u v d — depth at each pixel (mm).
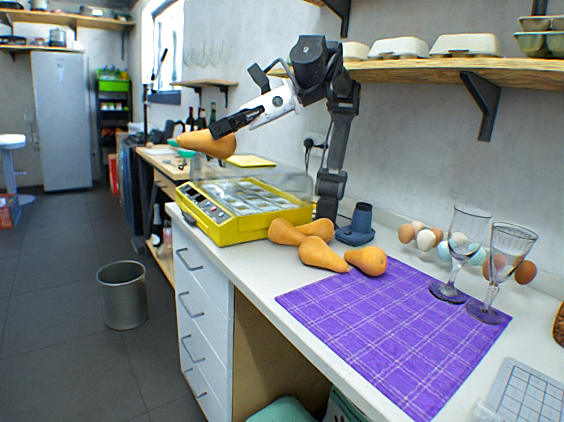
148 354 1438
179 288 1084
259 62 1481
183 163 1527
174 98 2547
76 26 3494
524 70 457
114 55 3995
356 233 837
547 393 362
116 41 3947
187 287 997
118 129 4161
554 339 478
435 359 428
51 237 2501
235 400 872
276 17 1325
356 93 801
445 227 840
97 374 1278
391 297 582
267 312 540
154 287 1987
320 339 460
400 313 534
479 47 561
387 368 408
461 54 594
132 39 3843
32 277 1909
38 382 1176
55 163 3497
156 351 1464
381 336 472
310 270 669
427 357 431
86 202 3434
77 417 1064
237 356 813
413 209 918
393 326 498
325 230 781
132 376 1300
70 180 3665
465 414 341
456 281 667
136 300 1569
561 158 590
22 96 3475
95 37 3770
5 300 1643
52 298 1736
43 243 2381
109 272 1655
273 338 883
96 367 1314
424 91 834
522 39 457
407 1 823
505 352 449
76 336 1477
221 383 865
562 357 434
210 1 1839
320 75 512
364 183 1060
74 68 3297
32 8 2870
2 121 3418
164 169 1480
